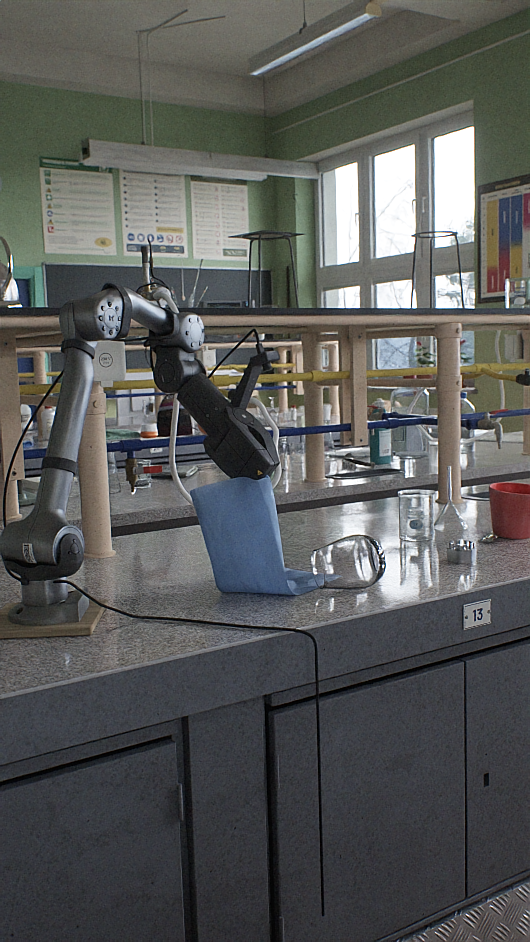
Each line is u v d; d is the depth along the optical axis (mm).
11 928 1110
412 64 7414
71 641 1249
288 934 1343
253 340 5408
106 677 1122
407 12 7097
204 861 1253
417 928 1487
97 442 1759
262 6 6948
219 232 8902
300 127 8744
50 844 1128
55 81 7757
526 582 1520
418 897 1482
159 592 1499
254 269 9125
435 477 2852
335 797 1369
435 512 2162
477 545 1781
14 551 1319
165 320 1533
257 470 1501
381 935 1445
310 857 1353
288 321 1986
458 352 2250
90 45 7680
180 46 7775
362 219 8426
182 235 8691
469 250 7383
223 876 1272
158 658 1166
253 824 1292
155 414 5753
